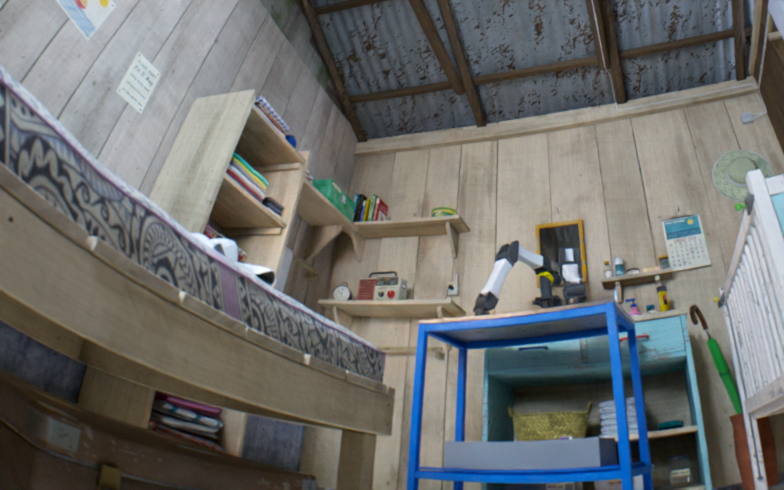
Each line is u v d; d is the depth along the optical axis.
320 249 2.658
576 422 1.737
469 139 3.406
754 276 1.324
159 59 1.944
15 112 0.405
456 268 2.748
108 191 0.514
